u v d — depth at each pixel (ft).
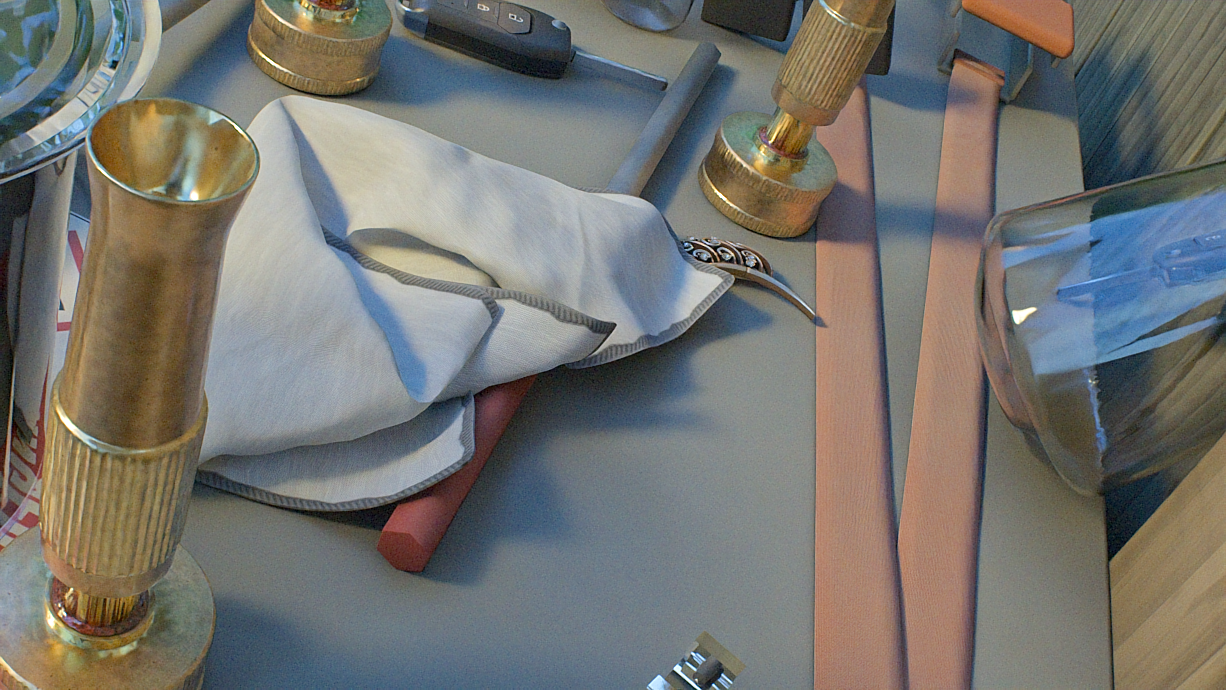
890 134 1.851
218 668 0.911
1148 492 1.794
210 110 0.638
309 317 1.084
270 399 1.034
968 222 1.739
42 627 0.802
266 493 1.029
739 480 1.235
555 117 1.575
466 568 1.052
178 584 0.861
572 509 1.137
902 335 1.501
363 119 1.256
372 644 0.971
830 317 1.469
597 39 1.750
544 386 1.235
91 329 0.643
